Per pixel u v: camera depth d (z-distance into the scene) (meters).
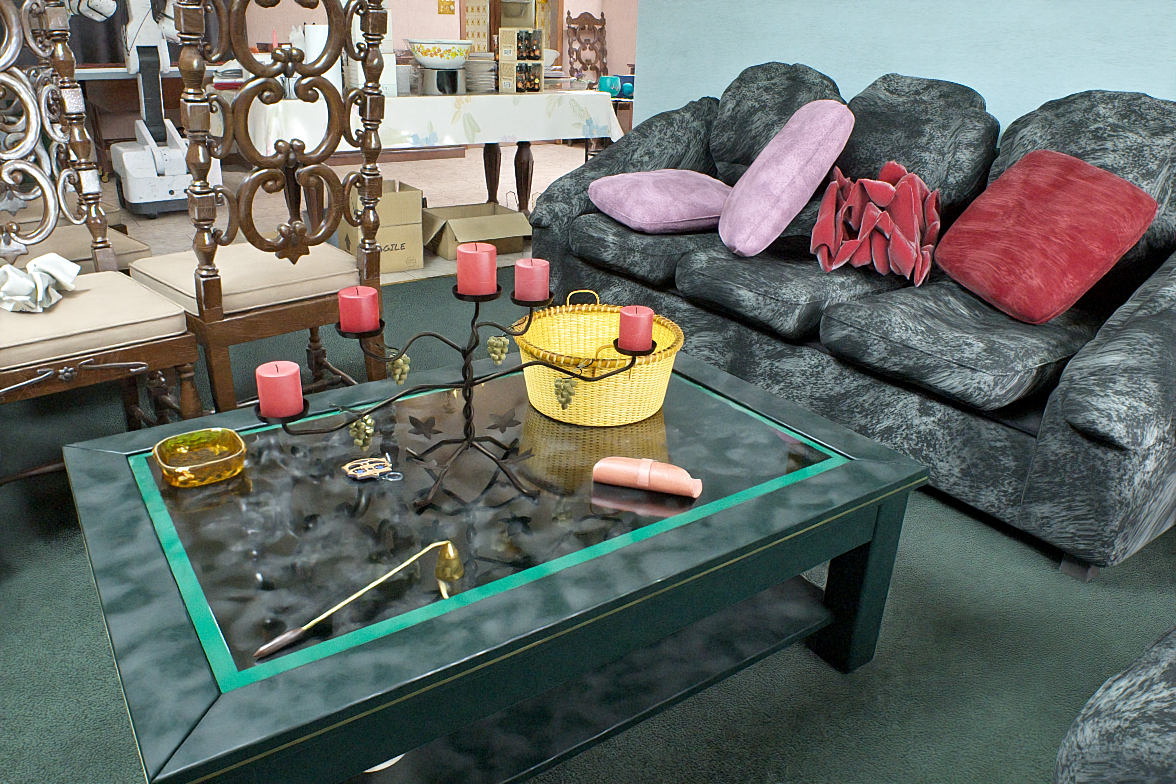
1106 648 1.552
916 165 2.436
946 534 1.914
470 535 1.137
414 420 1.314
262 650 0.897
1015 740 1.339
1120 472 1.580
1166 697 0.810
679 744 1.323
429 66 3.662
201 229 1.707
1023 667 1.502
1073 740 0.810
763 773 1.272
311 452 1.342
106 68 4.743
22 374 1.534
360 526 1.149
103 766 1.235
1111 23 2.307
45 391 1.570
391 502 1.209
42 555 1.726
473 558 1.088
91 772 1.223
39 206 2.579
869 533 1.356
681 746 1.319
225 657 0.901
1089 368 1.645
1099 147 2.047
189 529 1.126
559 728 1.203
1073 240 1.886
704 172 3.314
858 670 1.490
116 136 6.146
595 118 4.095
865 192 2.158
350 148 3.469
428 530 1.145
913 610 1.652
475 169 6.693
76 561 1.712
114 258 1.956
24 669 1.415
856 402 2.111
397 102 3.522
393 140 3.565
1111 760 0.767
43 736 1.281
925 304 2.072
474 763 1.139
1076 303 2.314
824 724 1.368
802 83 2.849
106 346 1.624
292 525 1.145
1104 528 1.628
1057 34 2.435
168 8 4.689
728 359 2.467
